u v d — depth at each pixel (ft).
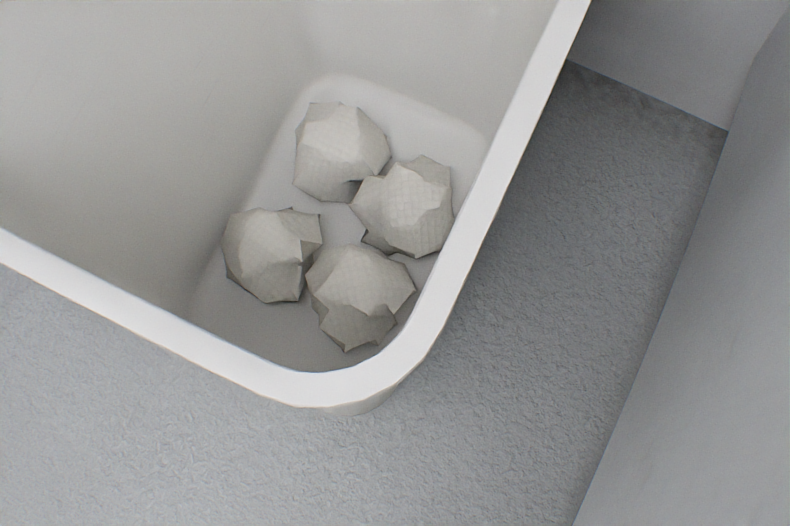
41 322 1.904
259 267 1.782
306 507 1.807
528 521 1.795
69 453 1.835
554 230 1.942
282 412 1.855
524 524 1.794
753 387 0.820
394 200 1.802
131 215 1.521
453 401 1.857
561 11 0.976
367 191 1.854
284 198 1.952
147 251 1.628
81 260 1.359
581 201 1.958
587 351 1.879
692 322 1.250
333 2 1.777
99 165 1.365
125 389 1.868
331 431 1.844
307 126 1.849
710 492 0.804
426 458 1.829
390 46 1.840
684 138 1.992
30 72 1.115
